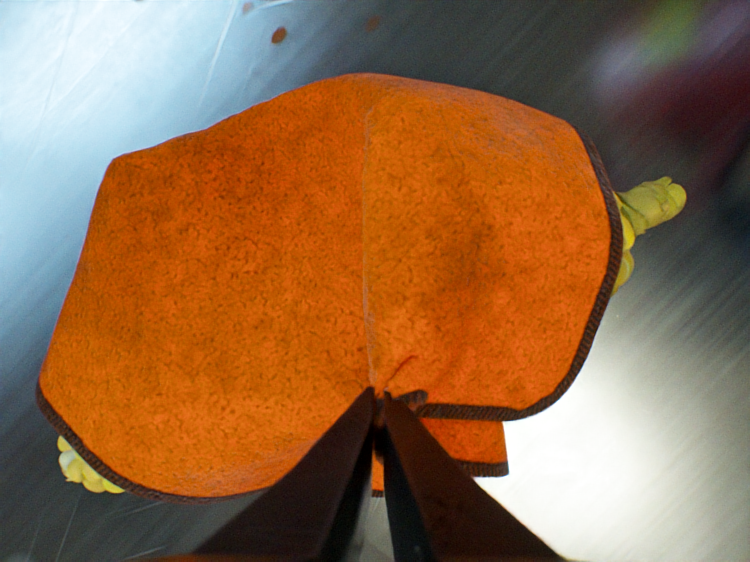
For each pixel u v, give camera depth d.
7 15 0.160
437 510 0.077
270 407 0.137
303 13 0.167
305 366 0.136
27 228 0.169
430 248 0.122
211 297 0.145
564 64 0.177
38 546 0.185
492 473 0.141
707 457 0.204
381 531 0.196
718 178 0.188
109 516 0.186
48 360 0.158
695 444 0.202
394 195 0.125
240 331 0.141
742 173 0.188
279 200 0.154
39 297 0.173
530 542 0.070
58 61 0.163
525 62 0.176
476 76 0.175
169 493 0.147
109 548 0.187
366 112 0.142
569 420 0.196
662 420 0.200
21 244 0.170
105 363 0.148
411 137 0.132
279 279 0.145
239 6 0.165
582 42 0.177
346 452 0.092
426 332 0.117
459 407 0.131
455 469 0.087
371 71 0.172
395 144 0.131
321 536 0.071
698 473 0.204
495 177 0.132
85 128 0.166
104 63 0.164
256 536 0.071
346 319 0.137
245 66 0.168
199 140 0.153
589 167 0.149
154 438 0.140
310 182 0.156
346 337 0.136
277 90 0.170
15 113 0.164
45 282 0.172
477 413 0.134
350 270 0.142
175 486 0.145
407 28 0.171
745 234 0.192
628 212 0.154
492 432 0.140
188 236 0.150
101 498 0.184
